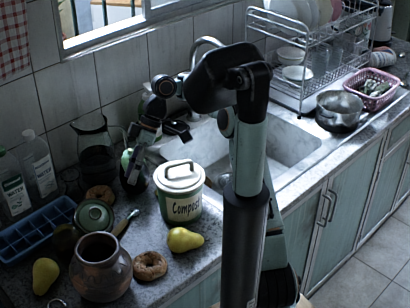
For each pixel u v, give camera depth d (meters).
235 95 0.492
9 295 1.094
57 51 1.290
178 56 1.632
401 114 1.752
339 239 1.923
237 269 0.574
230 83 0.454
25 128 1.325
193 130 1.670
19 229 1.260
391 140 1.840
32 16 1.186
